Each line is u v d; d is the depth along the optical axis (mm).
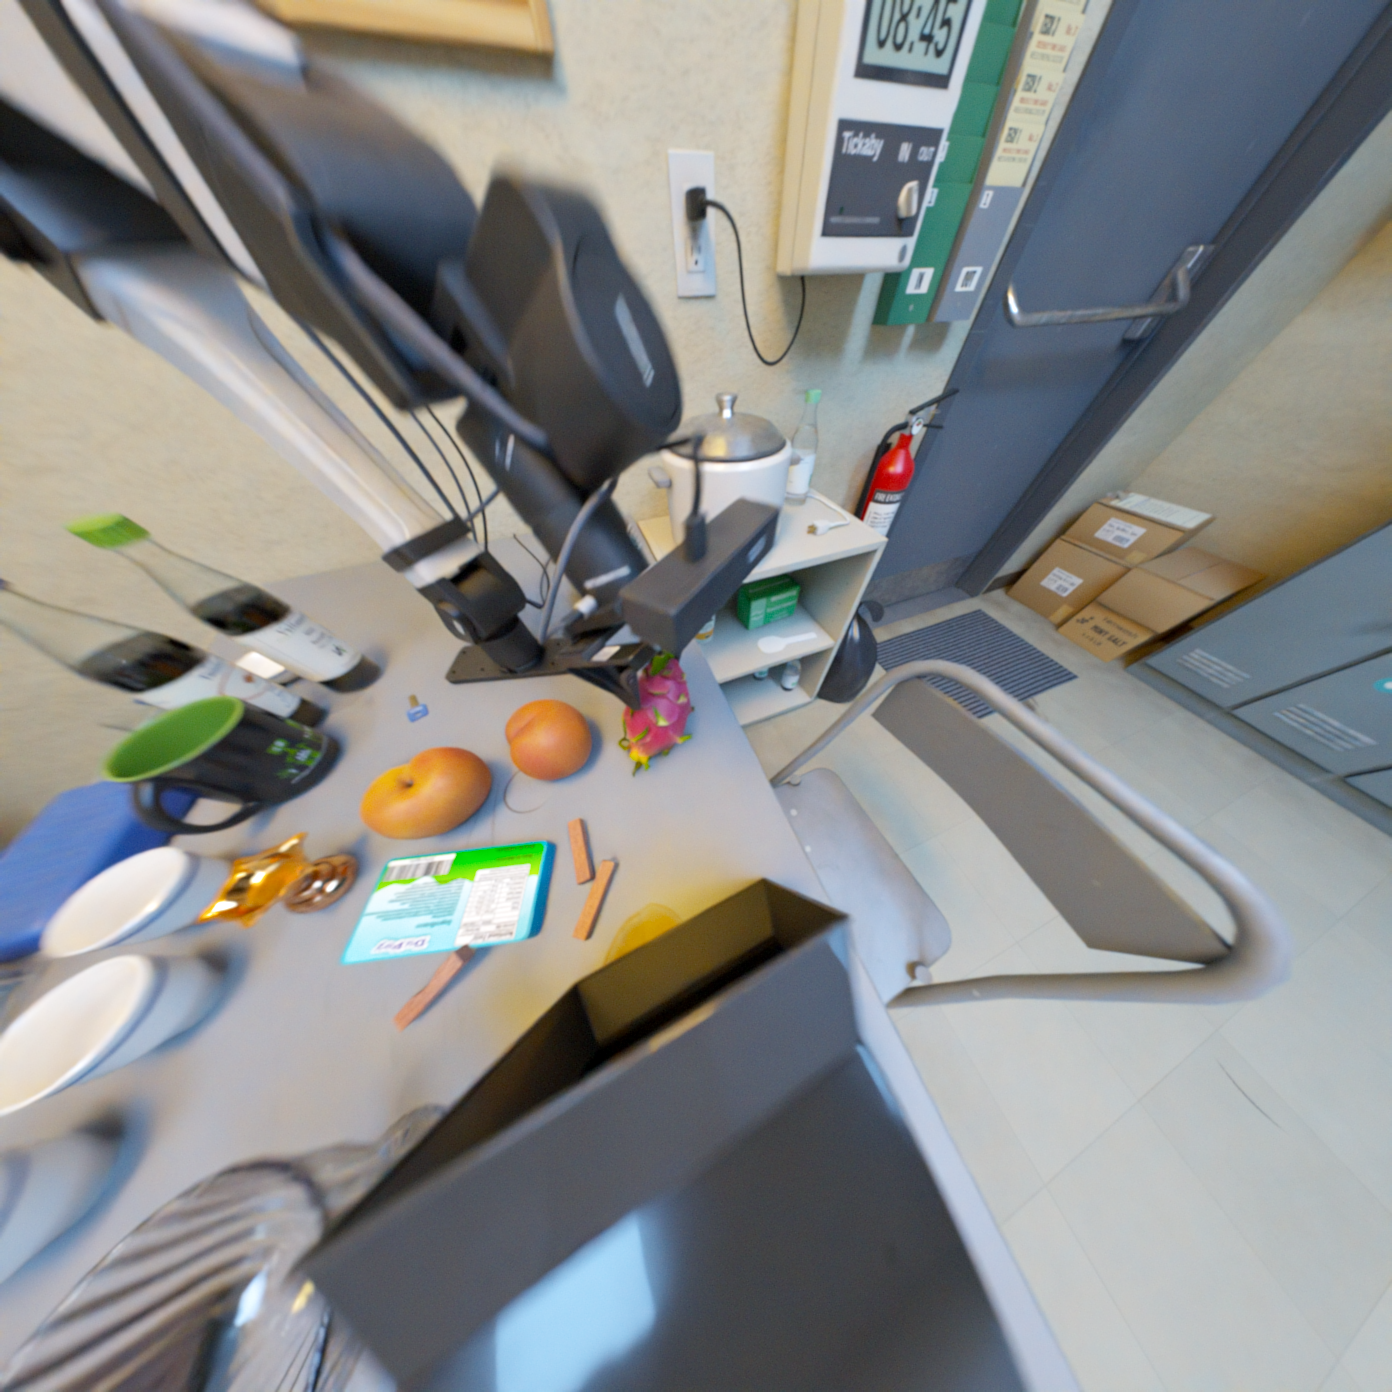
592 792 318
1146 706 1235
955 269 553
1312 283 914
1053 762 1101
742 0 341
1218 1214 569
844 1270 81
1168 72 564
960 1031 713
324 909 261
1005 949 798
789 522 708
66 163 147
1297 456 1053
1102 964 777
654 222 427
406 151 106
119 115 94
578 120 357
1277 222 747
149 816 241
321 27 282
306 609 513
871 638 1085
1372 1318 510
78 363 359
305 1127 193
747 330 500
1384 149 702
